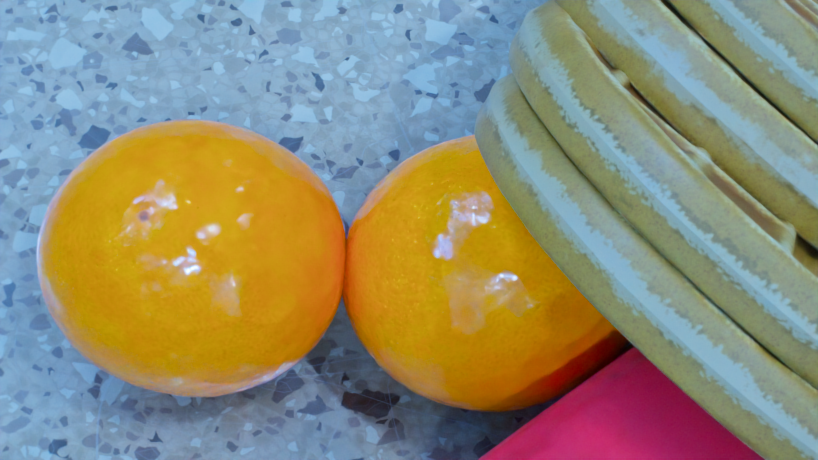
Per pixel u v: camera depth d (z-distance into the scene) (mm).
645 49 465
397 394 572
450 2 628
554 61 463
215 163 511
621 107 443
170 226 500
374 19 623
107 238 504
